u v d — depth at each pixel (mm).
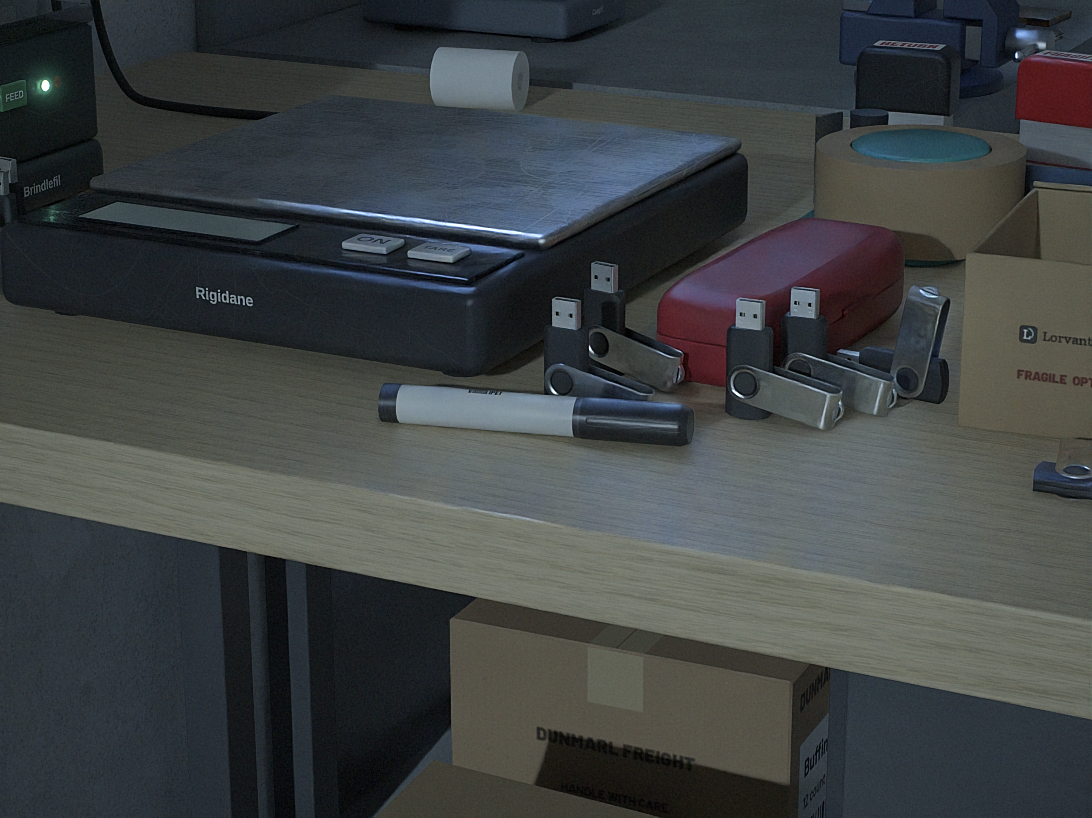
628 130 1394
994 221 1340
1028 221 1167
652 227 1278
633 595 981
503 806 1790
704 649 2046
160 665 2017
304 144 1364
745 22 2023
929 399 1123
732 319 1128
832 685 1865
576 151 1346
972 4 1732
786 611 952
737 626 963
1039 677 912
